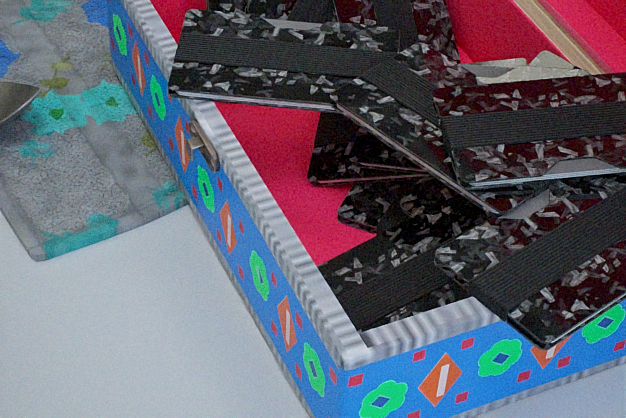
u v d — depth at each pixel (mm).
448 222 567
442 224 567
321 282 504
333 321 490
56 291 579
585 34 608
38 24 710
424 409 517
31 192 617
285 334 533
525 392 539
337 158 612
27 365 549
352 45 600
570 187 539
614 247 515
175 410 535
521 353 521
